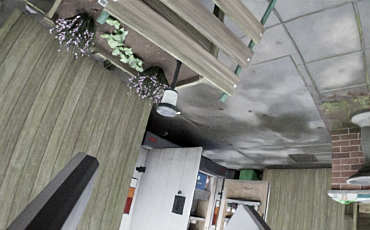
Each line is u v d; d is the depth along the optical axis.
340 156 2.320
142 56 1.018
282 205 4.253
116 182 2.133
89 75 2.012
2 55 1.382
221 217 3.606
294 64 1.645
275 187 4.535
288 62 1.635
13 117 1.434
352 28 1.171
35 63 1.600
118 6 0.437
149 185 2.471
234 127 3.092
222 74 0.621
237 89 2.168
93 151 1.976
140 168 2.706
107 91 2.163
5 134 1.374
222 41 0.592
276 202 4.367
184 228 1.883
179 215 1.997
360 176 1.690
